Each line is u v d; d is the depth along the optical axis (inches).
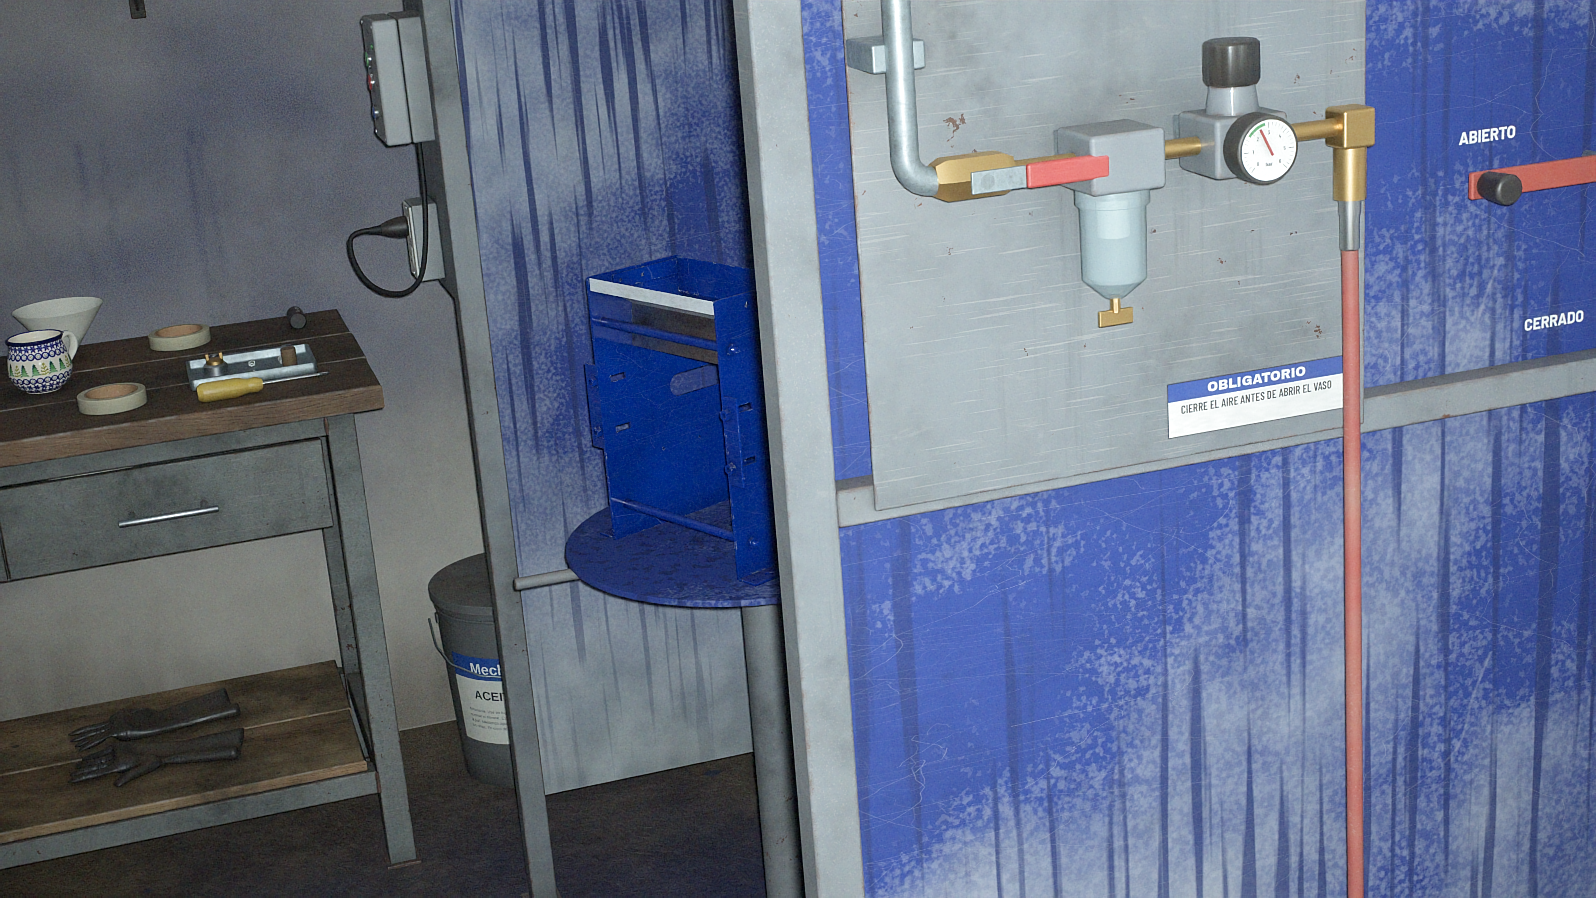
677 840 142.56
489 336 123.93
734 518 105.14
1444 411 69.99
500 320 123.98
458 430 158.26
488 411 125.07
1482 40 68.08
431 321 155.48
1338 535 71.35
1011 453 65.17
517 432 126.08
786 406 62.42
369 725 139.55
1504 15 68.10
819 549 63.97
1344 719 73.44
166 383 135.42
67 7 142.18
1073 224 63.80
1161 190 64.42
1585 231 71.26
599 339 110.40
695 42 123.28
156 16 144.08
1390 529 71.95
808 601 64.31
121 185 146.24
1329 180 66.15
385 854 143.31
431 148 128.28
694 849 141.17
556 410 126.48
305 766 139.45
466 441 158.68
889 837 68.95
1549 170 67.68
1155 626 70.02
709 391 116.09
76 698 154.56
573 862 140.68
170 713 148.32
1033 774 70.05
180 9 144.45
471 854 142.82
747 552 106.13
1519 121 69.31
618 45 121.92
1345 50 65.13
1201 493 69.23
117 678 155.12
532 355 125.13
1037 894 71.35
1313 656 72.33
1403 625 73.17
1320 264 66.84
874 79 60.65
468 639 148.72
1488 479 72.68
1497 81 68.66
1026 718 69.39
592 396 111.59
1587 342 72.48
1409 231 69.10
